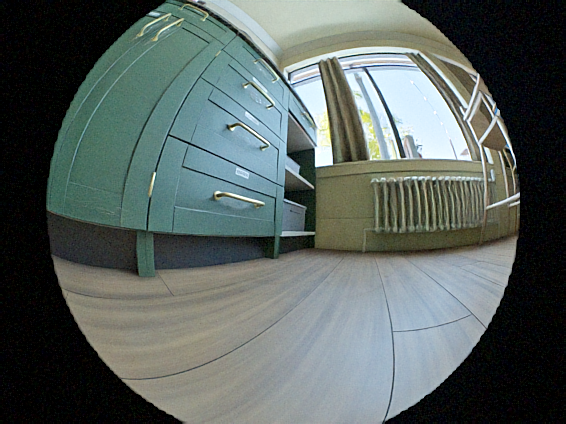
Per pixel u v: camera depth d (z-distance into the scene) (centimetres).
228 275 30.6
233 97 34.5
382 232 67.3
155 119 17.5
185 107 22.8
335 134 105.2
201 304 15.7
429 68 43.4
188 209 25.9
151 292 13.6
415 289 17.4
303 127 81.0
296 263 48.7
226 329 11.7
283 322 14.6
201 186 29.0
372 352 7.1
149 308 9.9
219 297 19.2
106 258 12.2
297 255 64.7
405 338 7.1
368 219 79.2
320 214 96.5
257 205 43.3
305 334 12.0
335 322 14.0
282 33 106.2
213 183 31.7
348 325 12.9
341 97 100.6
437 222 49.4
